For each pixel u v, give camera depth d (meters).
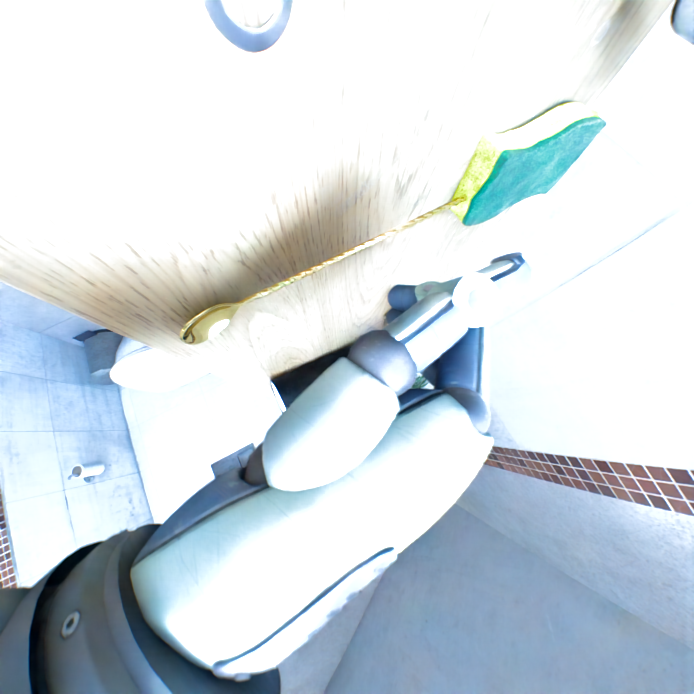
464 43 0.096
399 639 0.856
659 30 0.127
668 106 0.142
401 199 0.172
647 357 0.222
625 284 0.215
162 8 0.054
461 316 0.058
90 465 0.885
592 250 0.228
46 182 0.071
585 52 0.126
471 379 0.059
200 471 1.223
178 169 0.090
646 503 0.275
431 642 0.723
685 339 0.189
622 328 0.232
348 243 0.188
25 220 0.076
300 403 0.054
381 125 0.115
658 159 0.160
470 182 0.176
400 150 0.133
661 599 0.302
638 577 0.329
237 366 0.291
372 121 0.111
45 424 0.872
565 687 0.378
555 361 0.321
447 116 0.127
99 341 1.165
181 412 1.316
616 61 0.143
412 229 0.216
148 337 0.165
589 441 0.321
